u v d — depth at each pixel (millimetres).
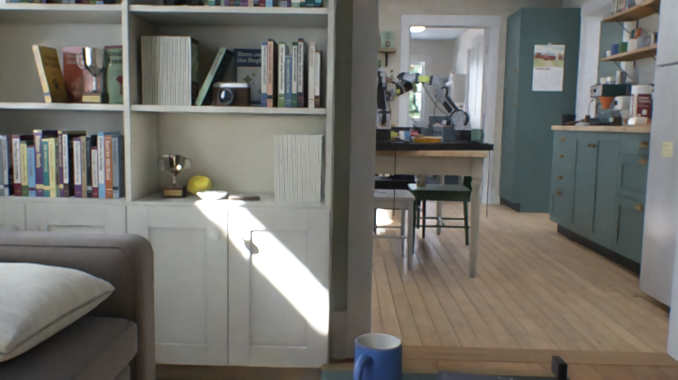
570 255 4323
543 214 6318
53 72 2123
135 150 2057
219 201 2070
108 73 2217
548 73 6270
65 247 1521
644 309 3068
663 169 3051
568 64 6260
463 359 2359
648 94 4129
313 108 1988
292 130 2275
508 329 2726
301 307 2036
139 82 2082
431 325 2760
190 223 2007
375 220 4869
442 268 3860
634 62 5022
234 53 2176
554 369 1092
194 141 2288
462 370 1155
